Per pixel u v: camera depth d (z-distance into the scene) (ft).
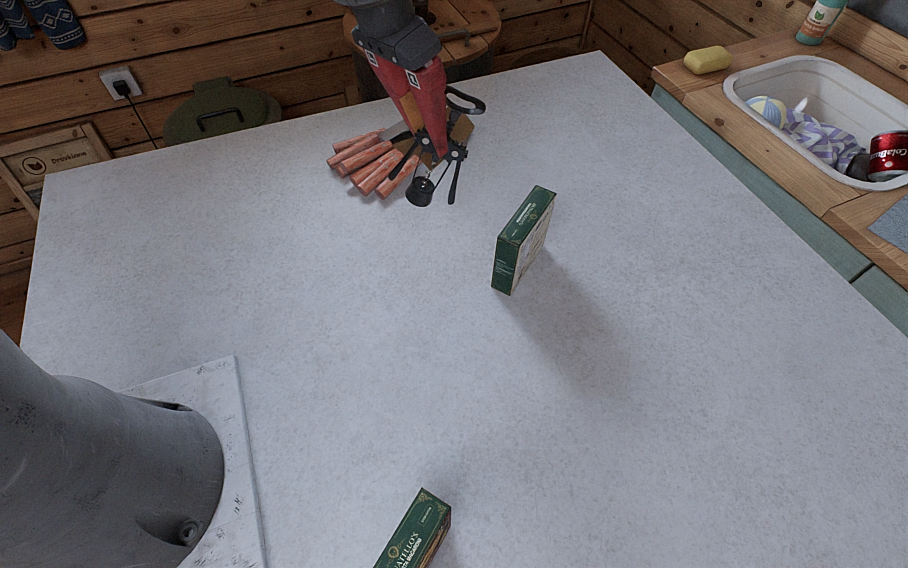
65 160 5.144
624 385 2.285
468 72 4.252
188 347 2.400
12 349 1.109
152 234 2.833
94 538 1.501
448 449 2.110
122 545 1.593
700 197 3.016
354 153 3.153
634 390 2.270
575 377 2.308
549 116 3.496
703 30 5.126
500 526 1.933
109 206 2.965
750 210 2.951
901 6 3.502
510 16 6.197
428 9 4.515
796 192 2.994
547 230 2.854
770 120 3.435
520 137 3.356
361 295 2.583
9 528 1.198
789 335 2.443
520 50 6.693
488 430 2.159
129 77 4.832
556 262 2.715
